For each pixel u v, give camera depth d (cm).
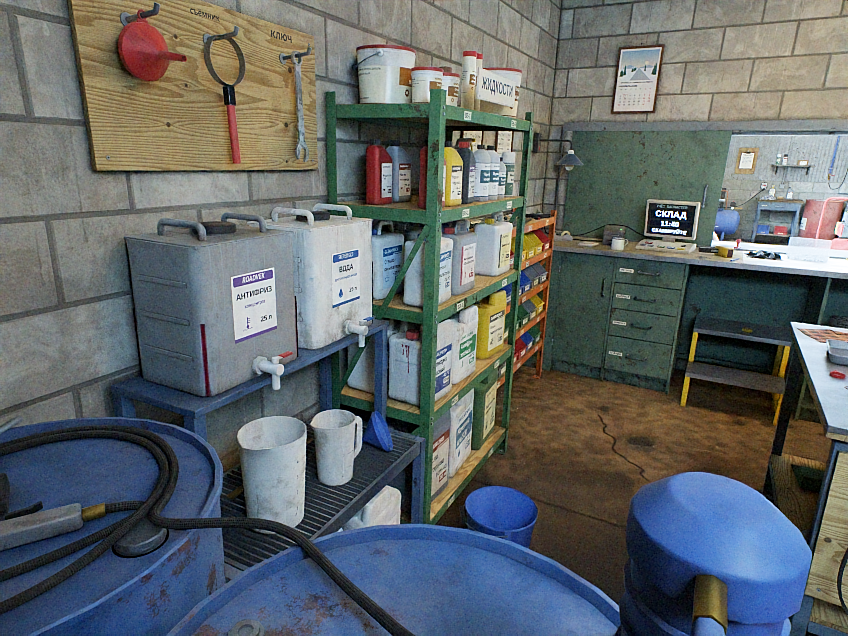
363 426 213.9
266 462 145.0
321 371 218.6
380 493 191.8
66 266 128.8
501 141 352.1
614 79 412.3
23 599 68.4
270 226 165.6
